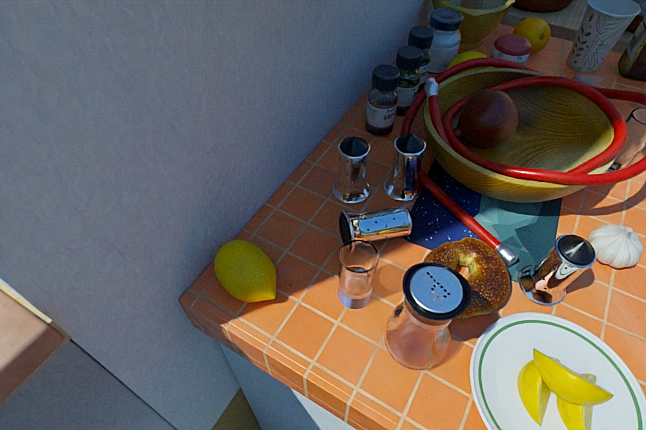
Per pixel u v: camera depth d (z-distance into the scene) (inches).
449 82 23.91
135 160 13.19
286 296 18.55
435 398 15.87
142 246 15.09
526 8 36.64
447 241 20.46
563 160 22.90
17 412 13.18
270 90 18.29
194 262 18.50
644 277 19.34
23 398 13.15
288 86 19.48
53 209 11.38
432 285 13.64
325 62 21.75
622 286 19.02
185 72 13.55
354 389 16.05
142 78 12.19
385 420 15.39
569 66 30.51
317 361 16.72
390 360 16.77
